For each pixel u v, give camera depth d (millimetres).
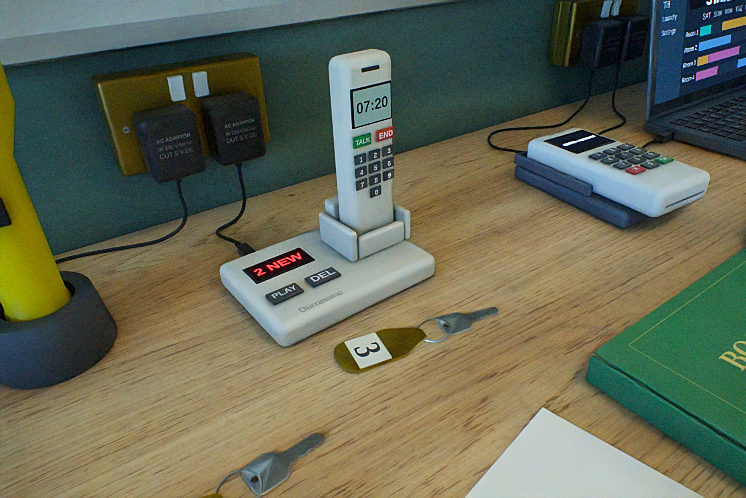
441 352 387
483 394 352
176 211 576
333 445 323
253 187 615
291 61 578
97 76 476
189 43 515
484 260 486
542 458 308
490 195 595
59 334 364
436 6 651
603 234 516
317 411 345
